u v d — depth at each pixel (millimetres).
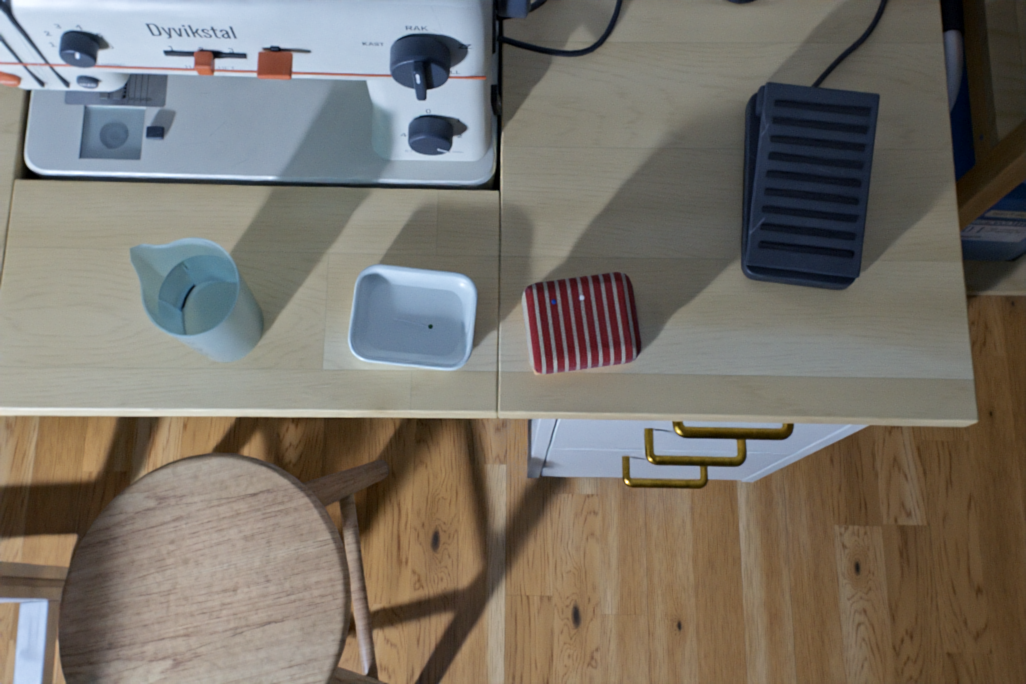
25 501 1515
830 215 813
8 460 1528
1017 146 1083
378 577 1496
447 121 799
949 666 1482
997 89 1143
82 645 1041
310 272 832
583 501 1526
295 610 1052
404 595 1491
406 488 1526
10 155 851
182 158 853
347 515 1327
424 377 813
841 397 815
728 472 1380
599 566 1505
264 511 1074
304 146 857
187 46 706
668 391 814
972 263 1534
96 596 1052
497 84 897
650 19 890
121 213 841
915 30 891
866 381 818
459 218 845
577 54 873
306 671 1037
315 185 859
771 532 1521
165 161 852
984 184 1154
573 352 783
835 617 1494
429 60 682
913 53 886
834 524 1525
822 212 815
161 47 708
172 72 738
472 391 811
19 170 855
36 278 827
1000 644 1491
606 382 814
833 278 821
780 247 814
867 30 884
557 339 785
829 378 818
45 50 715
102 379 809
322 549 1065
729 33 888
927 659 1484
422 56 680
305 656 1041
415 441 1543
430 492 1526
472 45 701
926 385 818
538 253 839
